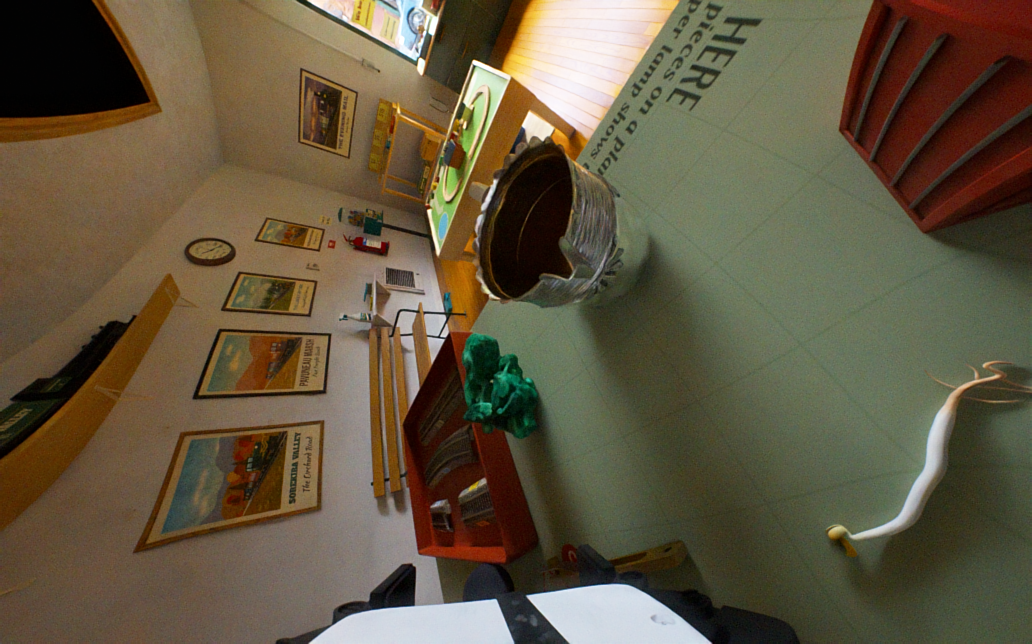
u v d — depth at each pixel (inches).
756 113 3.81
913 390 2.39
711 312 4.43
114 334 44.17
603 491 6.02
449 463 13.16
